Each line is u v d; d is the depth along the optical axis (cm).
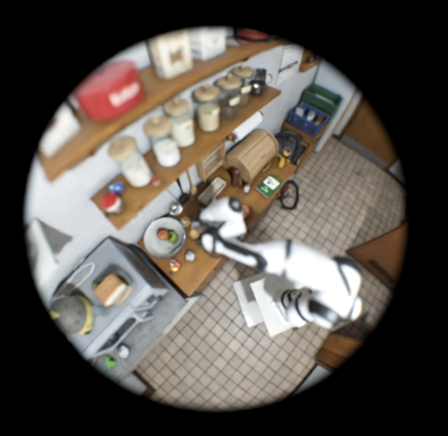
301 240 190.8
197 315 163.0
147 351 127.8
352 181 222.6
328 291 42.6
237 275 177.6
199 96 58.9
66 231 60.6
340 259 45.0
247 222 109.2
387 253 136.7
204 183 122.5
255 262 48.6
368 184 220.3
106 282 58.2
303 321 65.5
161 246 102.9
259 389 133.1
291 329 154.5
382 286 164.1
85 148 32.5
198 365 144.3
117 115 35.3
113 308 63.4
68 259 68.8
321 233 193.4
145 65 46.5
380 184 220.3
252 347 149.7
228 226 60.5
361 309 156.8
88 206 63.1
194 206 115.0
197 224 72.5
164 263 100.0
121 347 75.3
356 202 208.9
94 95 29.3
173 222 104.6
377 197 211.4
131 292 66.0
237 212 59.0
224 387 135.4
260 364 143.0
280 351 146.9
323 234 192.8
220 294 170.5
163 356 147.7
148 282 70.0
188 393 133.1
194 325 159.2
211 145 69.9
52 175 29.8
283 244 48.1
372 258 156.5
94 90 28.4
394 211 201.8
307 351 145.1
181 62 40.8
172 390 134.2
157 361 145.7
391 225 193.7
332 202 209.7
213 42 43.0
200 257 100.9
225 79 63.7
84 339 57.9
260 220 190.5
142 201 59.7
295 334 152.4
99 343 57.9
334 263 42.1
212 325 158.9
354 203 208.3
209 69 43.8
